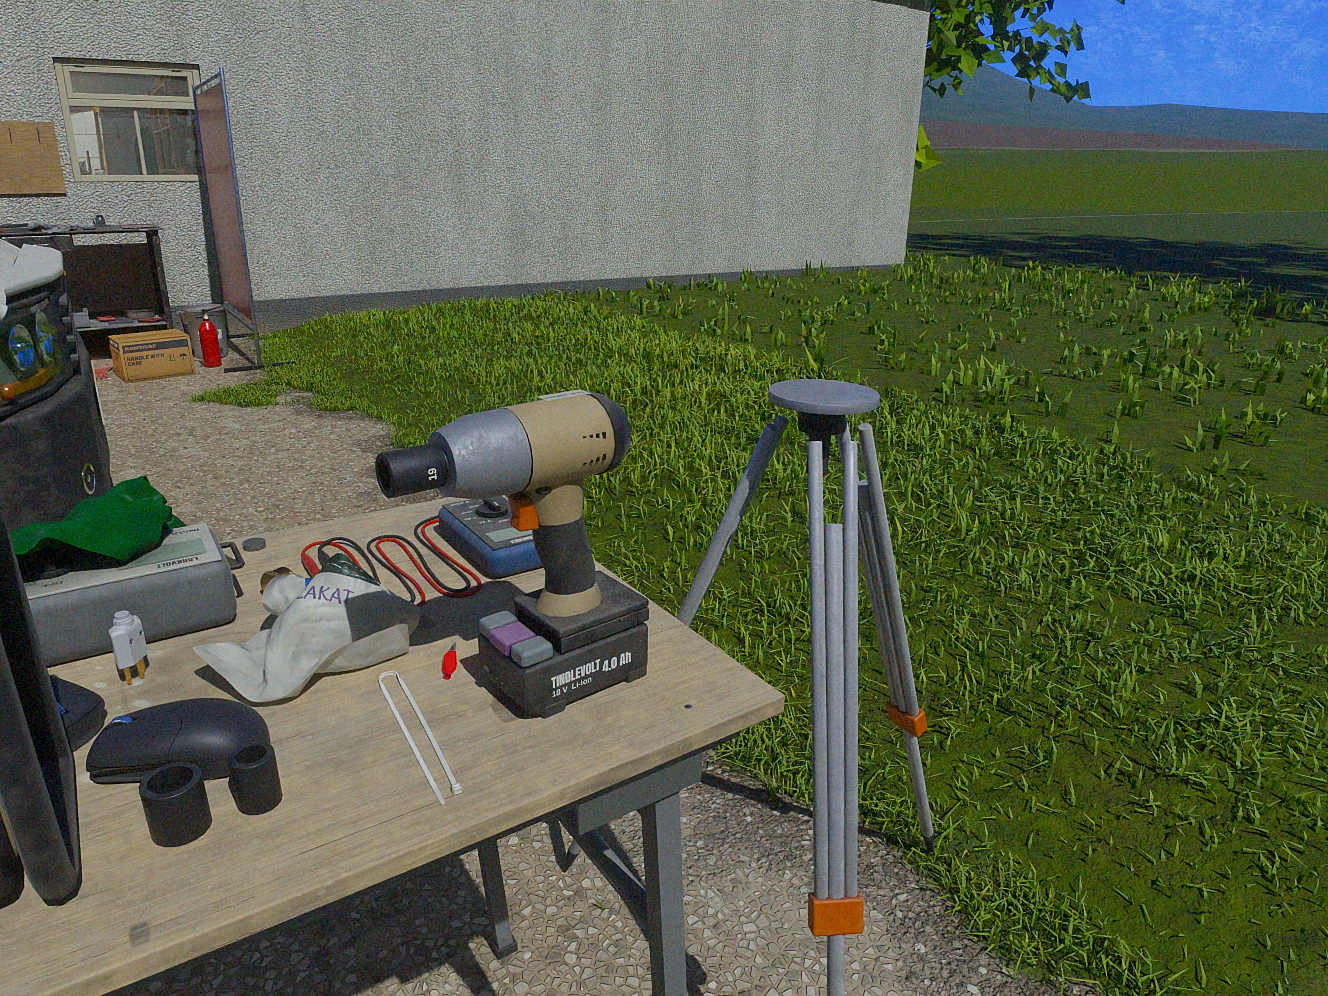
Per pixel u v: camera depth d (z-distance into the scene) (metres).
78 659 0.744
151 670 0.731
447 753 0.638
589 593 0.703
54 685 0.642
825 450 1.082
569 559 0.680
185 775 0.557
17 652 0.551
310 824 0.563
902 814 1.725
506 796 0.596
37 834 0.452
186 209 6.119
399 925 1.438
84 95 5.589
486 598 0.874
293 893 0.508
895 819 1.711
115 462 3.678
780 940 1.429
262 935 0.524
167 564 0.769
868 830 1.681
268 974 1.337
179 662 0.745
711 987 1.341
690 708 0.701
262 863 0.529
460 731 0.664
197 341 5.673
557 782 0.611
